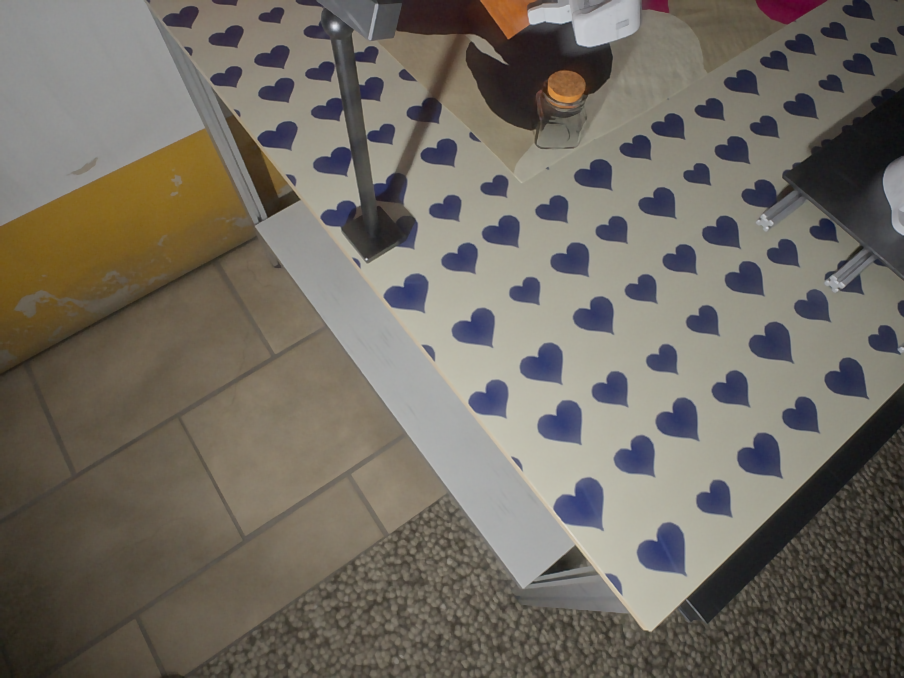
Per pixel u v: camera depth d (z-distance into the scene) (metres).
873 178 0.751
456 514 1.467
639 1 0.594
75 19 1.033
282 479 1.494
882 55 0.892
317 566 1.408
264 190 1.669
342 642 1.340
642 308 0.691
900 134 0.785
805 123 0.824
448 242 0.724
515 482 1.273
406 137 0.794
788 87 0.854
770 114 0.830
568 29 0.893
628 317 0.685
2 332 1.487
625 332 0.677
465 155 0.783
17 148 1.149
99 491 1.469
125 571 1.392
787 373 0.660
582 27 0.605
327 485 1.494
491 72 0.849
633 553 0.575
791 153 0.799
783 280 0.712
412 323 0.676
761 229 0.743
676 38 0.891
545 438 0.622
